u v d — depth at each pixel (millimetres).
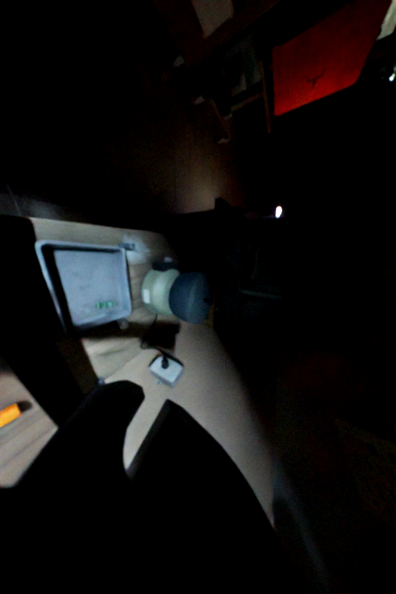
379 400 416
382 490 260
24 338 689
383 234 351
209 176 1803
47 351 609
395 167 2519
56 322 321
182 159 1337
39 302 290
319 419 370
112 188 879
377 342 665
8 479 193
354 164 3322
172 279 498
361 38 877
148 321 578
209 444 60
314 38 877
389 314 947
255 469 287
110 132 809
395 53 2646
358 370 517
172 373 459
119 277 421
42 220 269
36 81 564
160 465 62
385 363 548
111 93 775
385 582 190
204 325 812
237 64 1265
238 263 563
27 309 537
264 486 266
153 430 84
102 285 388
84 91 685
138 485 64
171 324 730
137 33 819
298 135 3537
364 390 445
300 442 326
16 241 248
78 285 340
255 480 273
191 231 1721
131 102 868
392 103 2704
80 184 747
